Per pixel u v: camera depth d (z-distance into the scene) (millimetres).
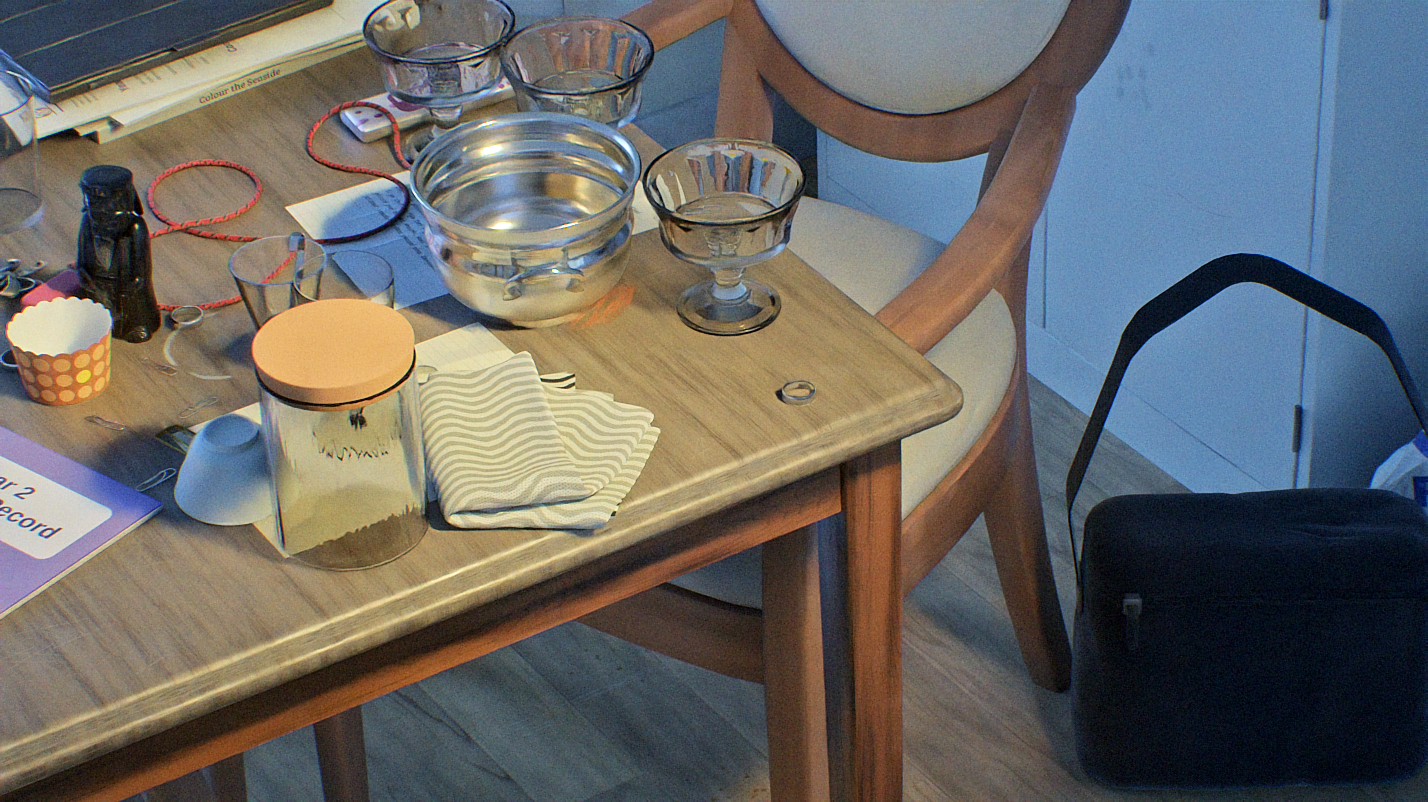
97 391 2582
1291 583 3228
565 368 2595
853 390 2562
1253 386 3593
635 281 2684
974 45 3115
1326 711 3293
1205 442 3693
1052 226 3792
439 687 3526
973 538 3691
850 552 2635
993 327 3115
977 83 3129
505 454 2478
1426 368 3595
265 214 2775
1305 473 3572
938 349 3080
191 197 2798
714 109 4185
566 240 2577
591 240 2592
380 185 2803
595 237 2591
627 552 2529
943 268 2904
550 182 2711
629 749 3443
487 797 3394
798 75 3243
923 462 2970
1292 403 3550
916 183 3983
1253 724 3299
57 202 2798
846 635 2681
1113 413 3815
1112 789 3376
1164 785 3340
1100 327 3780
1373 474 3623
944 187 3939
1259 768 3326
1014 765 3407
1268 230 3489
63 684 2325
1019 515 3316
